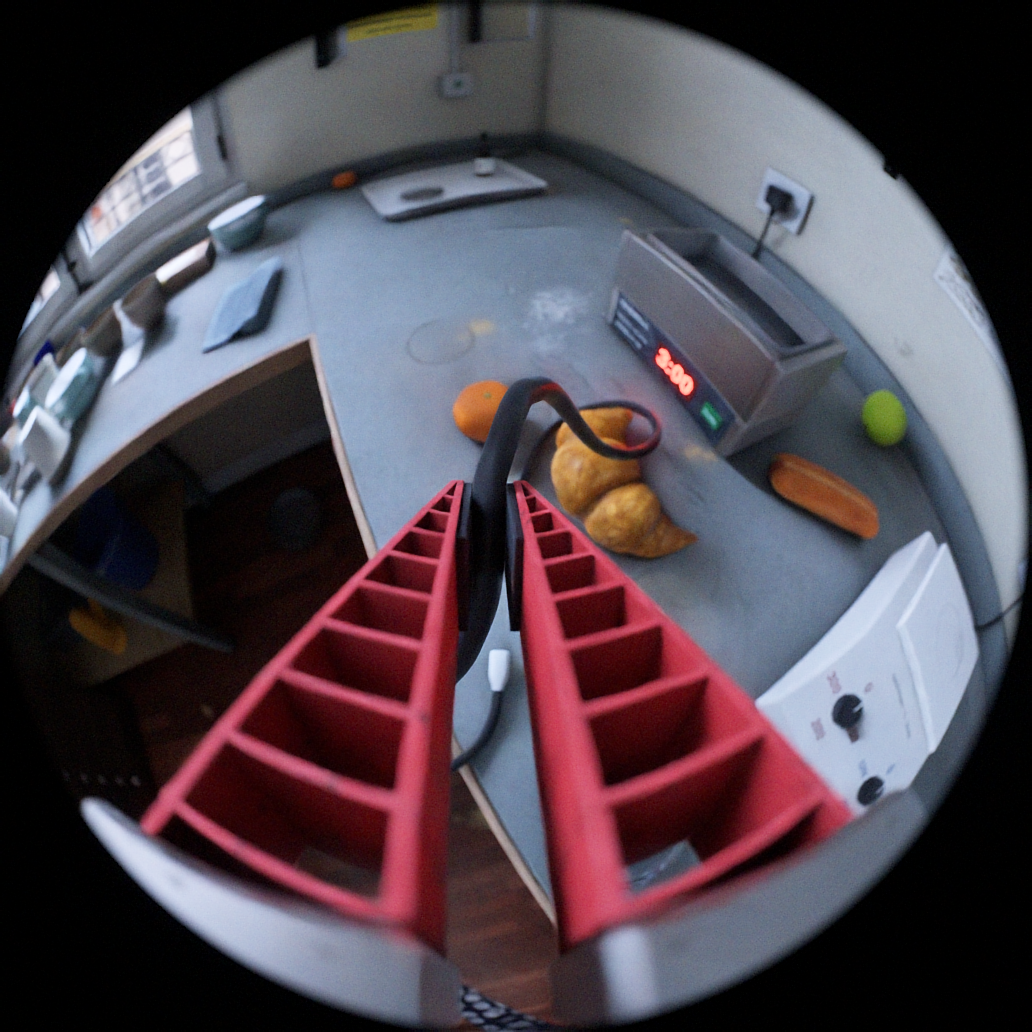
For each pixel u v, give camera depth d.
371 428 0.348
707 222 0.516
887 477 0.344
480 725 0.250
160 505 1.061
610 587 0.055
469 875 0.838
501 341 0.395
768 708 0.227
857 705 0.178
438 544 0.071
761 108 0.256
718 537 0.309
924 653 0.168
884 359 0.353
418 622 0.053
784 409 0.300
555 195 0.584
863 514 0.287
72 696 0.589
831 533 0.312
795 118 0.221
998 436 0.185
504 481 0.095
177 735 0.935
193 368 0.396
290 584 1.197
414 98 0.539
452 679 0.061
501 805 0.226
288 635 1.127
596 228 0.523
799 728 0.204
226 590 1.175
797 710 0.208
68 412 0.340
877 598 0.227
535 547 0.067
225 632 1.114
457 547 0.073
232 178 0.531
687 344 0.307
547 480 0.328
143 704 0.958
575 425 0.169
